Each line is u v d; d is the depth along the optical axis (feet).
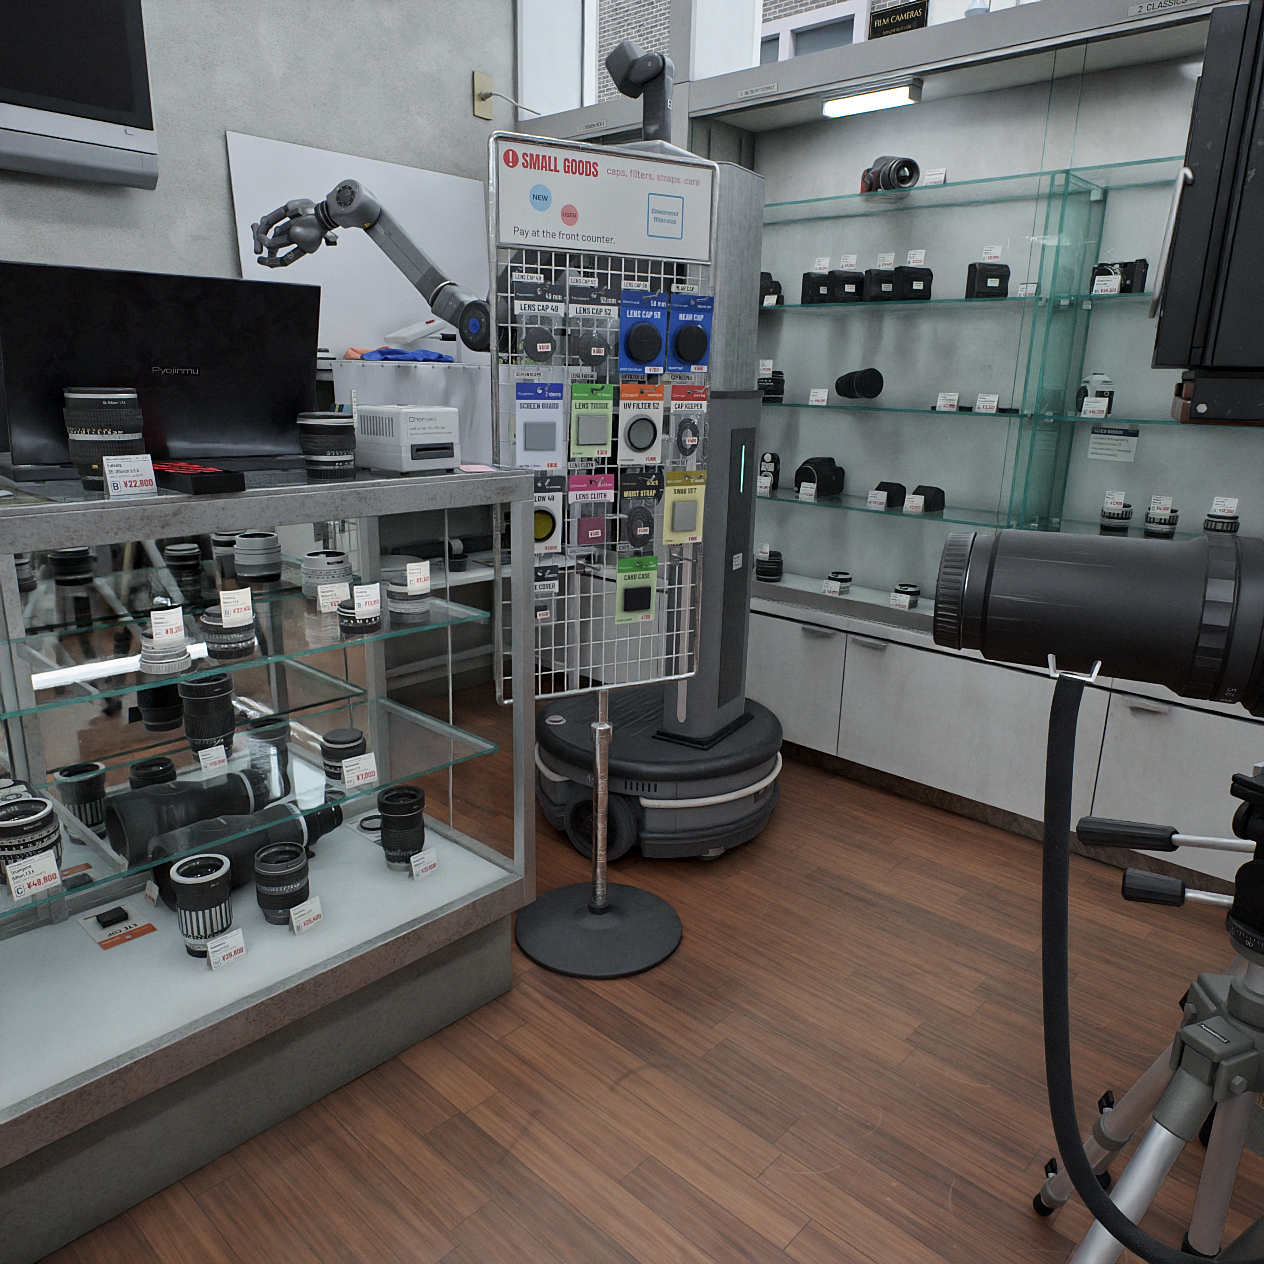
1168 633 1.391
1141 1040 5.287
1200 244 2.236
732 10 8.583
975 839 7.556
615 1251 3.947
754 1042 5.201
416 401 7.929
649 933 6.063
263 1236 3.978
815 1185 4.291
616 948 5.894
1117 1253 2.566
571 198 4.962
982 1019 5.431
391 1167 4.335
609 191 5.048
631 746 6.987
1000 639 1.506
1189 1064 2.574
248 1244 3.940
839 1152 4.476
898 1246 3.999
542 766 7.286
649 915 6.257
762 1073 4.971
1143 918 6.494
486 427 8.495
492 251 4.827
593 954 5.837
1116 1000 5.625
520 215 4.860
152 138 7.170
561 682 11.127
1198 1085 2.540
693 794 6.794
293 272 8.371
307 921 4.741
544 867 6.980
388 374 7.652
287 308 4.005
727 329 6.369
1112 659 1.448
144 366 3.763
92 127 6.874
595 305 5.022
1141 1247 1.571
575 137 9.370
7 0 6.366
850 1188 4.279
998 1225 4.109
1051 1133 4.618
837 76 7.437
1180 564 1.401
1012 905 6.617
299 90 8.202
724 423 6.444
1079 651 1.461
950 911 6.525
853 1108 4.748
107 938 4.623
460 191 9.521
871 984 5.721
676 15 8.321
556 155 4.871
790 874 6.961
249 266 8.086
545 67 9.965
